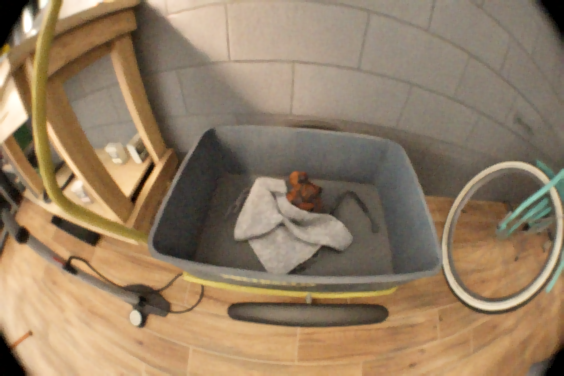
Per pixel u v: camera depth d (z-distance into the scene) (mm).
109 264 647
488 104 478
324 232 552
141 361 419
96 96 575
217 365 476
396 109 617
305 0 376
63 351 265
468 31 303
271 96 637
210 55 517
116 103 625
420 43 409
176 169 946
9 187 598
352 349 527
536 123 402
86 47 232
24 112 129
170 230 417
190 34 451
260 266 520
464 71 424
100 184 447
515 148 577
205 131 573
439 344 480
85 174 379
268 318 300
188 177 500
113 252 687
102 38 271
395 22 380
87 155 378
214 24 434
